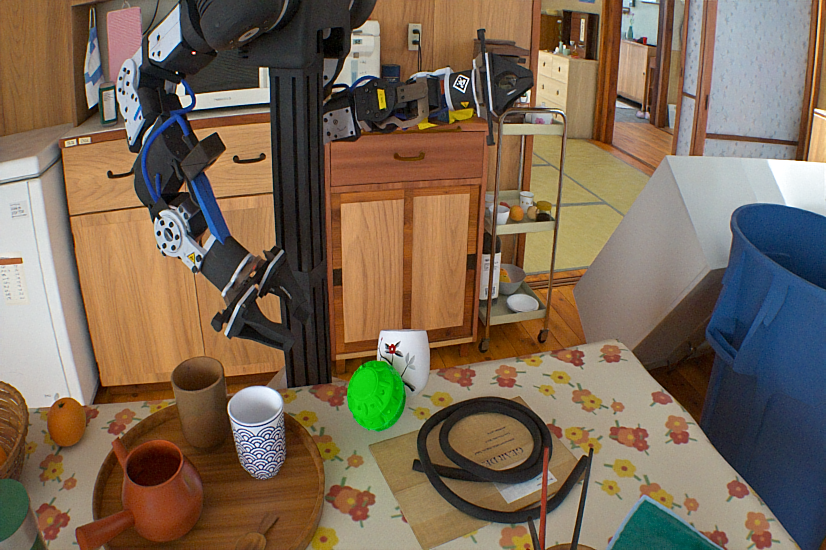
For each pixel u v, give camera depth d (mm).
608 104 5533
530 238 3326
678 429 718
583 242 3313
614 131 6285
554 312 2574
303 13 684
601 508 613
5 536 344
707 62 2633
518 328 2443
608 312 2005
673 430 718
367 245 1946
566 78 5540
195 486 532
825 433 1013
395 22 2132
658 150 5646
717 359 1298
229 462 639
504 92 906
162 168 649
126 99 680
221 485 605
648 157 5322
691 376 2135
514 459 682
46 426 645
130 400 1843
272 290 708
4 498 379
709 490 618
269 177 1741
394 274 2013
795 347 1016
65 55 1754
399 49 2174
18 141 1529
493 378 836
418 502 616
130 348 1773
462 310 2165
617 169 4816
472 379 832
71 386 1595
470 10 2199
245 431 583
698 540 540
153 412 711
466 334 2198
